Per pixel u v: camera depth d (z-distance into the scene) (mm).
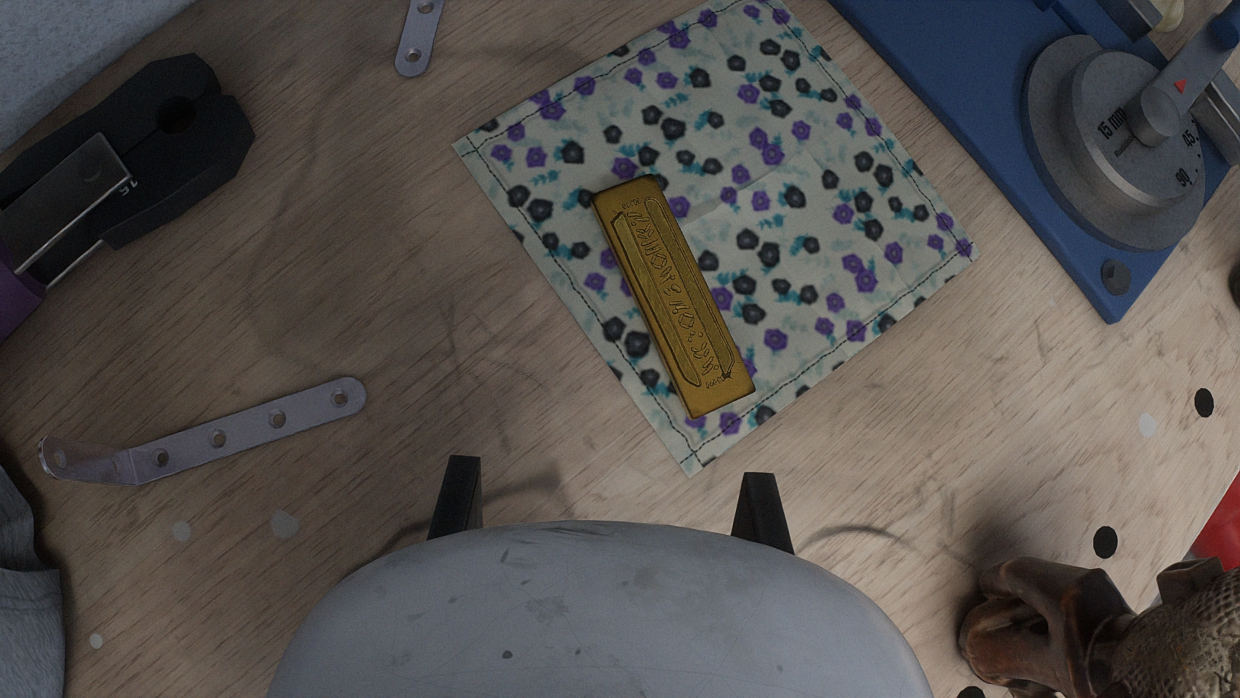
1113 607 276
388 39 394
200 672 321
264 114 378
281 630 331
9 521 292
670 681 59
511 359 369
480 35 401
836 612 73
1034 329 408
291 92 382
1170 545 395
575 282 379
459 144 386
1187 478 405
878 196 410
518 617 64
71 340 342
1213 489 406
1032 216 412
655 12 417
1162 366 416
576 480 362
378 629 66
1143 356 416
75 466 280
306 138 378
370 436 354
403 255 373
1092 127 393
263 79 381
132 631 320
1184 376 417
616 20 413
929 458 386
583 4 412
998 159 413
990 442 392
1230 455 412
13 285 307
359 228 372
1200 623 198
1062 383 404
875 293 398
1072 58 426
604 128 397
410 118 387
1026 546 383
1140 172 392
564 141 393
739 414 377
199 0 386
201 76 352
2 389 332
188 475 339
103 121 336
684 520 365
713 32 418
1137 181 390
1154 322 421
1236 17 401
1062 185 405
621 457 367
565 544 73
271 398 351
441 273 373
